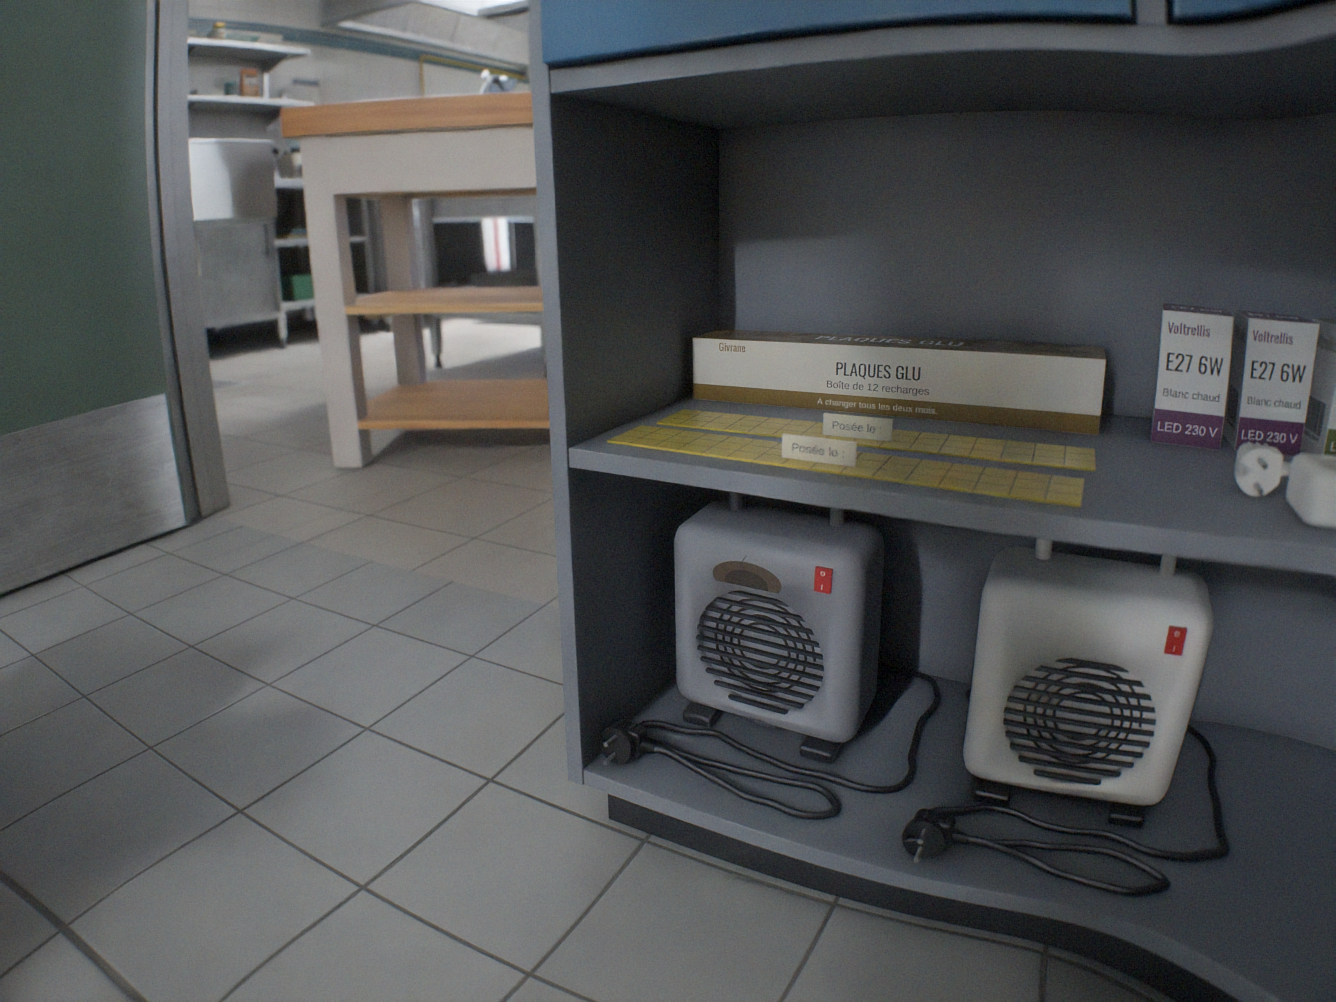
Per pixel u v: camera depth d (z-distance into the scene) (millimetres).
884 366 781
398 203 2395
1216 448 643
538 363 3639
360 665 1143
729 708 832
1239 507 509
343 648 1190
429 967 633
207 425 1756
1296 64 435
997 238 794
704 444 698
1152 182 709
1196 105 599
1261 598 726
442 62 5998
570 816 838
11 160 1249
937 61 521
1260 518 485
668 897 724
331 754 940
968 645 899
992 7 455
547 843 799
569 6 593
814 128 859
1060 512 522
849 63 533
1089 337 771
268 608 1319
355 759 932
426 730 990
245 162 1986
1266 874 584
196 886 699
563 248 670
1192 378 645
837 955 641
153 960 618
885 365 780
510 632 1228
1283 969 524
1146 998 574
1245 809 644
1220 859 593
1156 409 667
